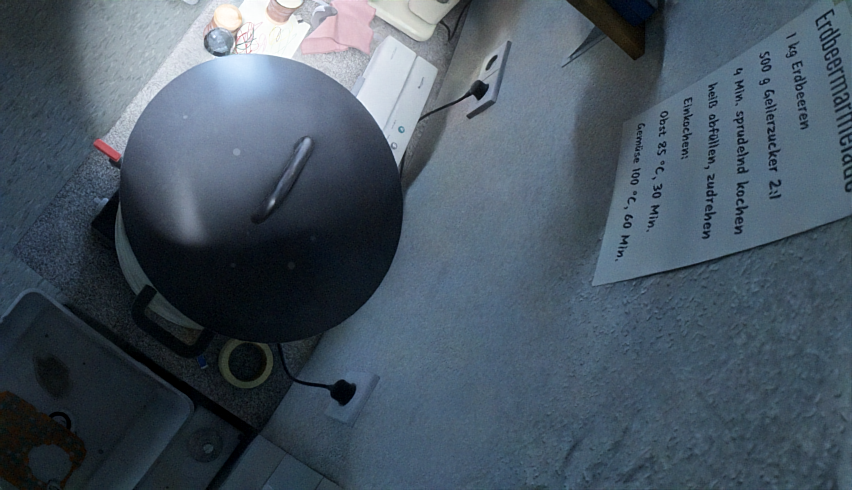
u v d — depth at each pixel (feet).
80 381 3.816
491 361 1.418
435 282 2.154
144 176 1.909
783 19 0.703
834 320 0.313
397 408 1.751
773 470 0.291
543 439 0.965
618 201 1.228
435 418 1.488
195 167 1.871
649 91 1.301
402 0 3.923
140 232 1.838
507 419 1.156
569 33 2.113
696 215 0.854
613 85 1.552
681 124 1.062
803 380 0.327
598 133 1.524
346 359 2.480
